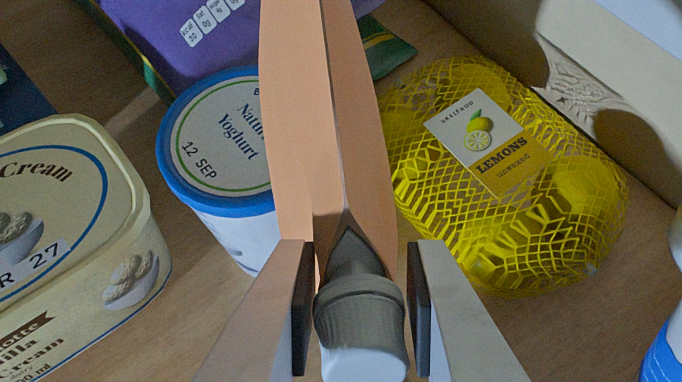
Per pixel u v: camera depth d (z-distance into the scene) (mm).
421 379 449
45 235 431
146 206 437
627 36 441
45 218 437
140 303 483
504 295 463
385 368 127
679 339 338
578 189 442
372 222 138
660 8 370
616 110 488
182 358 473
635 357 444
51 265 420
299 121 160
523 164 452
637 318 456
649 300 461
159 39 496
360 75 161
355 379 129
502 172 451
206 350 474
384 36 571
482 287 476
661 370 367
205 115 422
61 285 415
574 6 465
